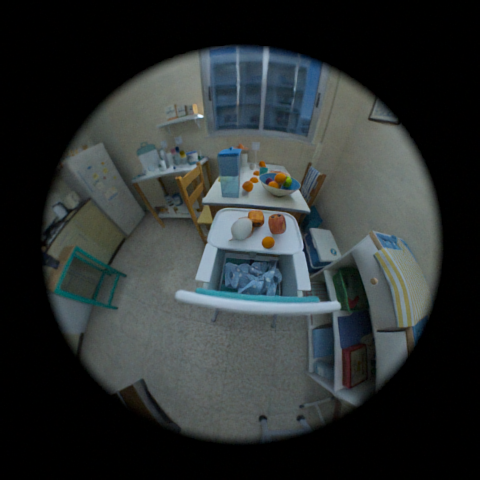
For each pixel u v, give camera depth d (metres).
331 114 0.496
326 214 1.164
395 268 0.208
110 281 0.955
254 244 0.438
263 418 0.300
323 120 0.570
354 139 0.542
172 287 0.999
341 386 0.237
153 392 0.372
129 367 0.457
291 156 0.955
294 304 0.161
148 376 0.460
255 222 0.445
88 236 0.713
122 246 1.296
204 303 0.163
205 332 0.778
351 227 0.778
